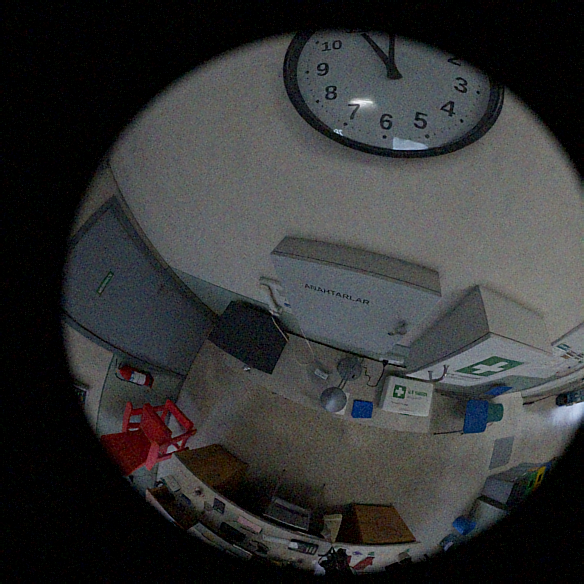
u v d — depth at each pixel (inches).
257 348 28.37
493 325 8.78
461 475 29.15
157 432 21.94
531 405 37.85
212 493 12.91
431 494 26.73
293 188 10.37
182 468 14.73
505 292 10.19
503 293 10.41
